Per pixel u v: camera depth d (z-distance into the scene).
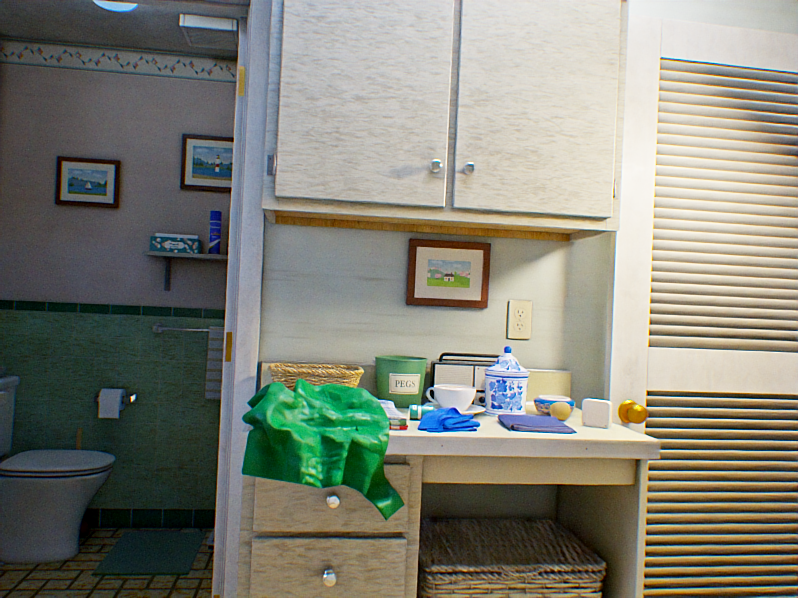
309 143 1.628
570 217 1.728
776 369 1.985
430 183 1.665
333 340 1.954
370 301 1.968
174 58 3.529
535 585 1.588
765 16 2.134
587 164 1.717
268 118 1.631
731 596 2.107
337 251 1.957
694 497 1.953
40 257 3.439
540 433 1.527
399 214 1.671
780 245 2.008
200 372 3.528
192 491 3.519
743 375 1.967
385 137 1.651
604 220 1.739
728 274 1.984
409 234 1.984
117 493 3.471
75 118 3.465
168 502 3.503
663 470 1.958
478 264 1.994
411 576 1.472
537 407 1.809
